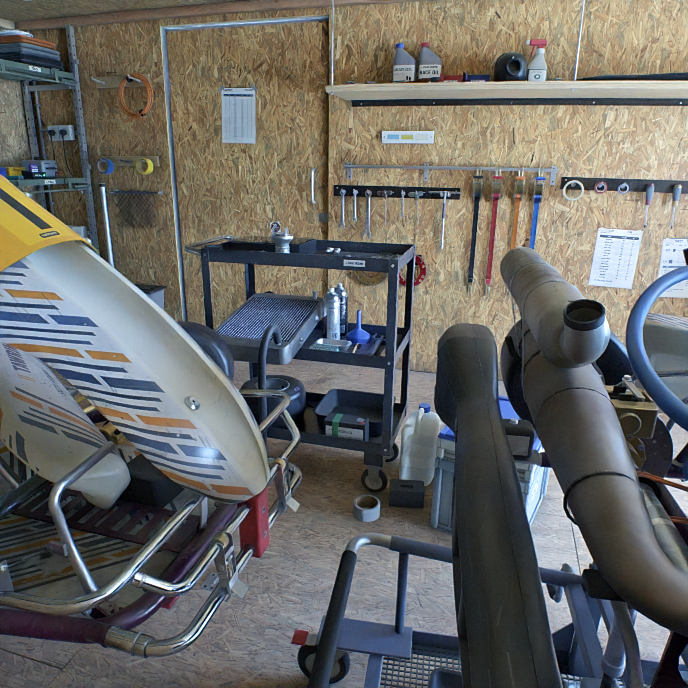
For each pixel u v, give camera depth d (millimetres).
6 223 741
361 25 2720
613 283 2771
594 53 2488
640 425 832
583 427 582
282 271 3286
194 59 3033
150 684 1246
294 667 1299
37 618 672
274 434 1987
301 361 3348
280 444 2353
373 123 2852
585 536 509
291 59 2893
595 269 2774
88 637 673
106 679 1254
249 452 830
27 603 568
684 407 596
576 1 2443
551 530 1811
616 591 470
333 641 873
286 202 3146
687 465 931
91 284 841
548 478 2118
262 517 830
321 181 3054
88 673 1268
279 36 2873
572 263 2798
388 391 1808
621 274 2748
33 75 3063
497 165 2753
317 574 1604
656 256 2680
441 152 2807
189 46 3017
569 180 2678
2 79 3168
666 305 2740
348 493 2008
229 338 1782
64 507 947
